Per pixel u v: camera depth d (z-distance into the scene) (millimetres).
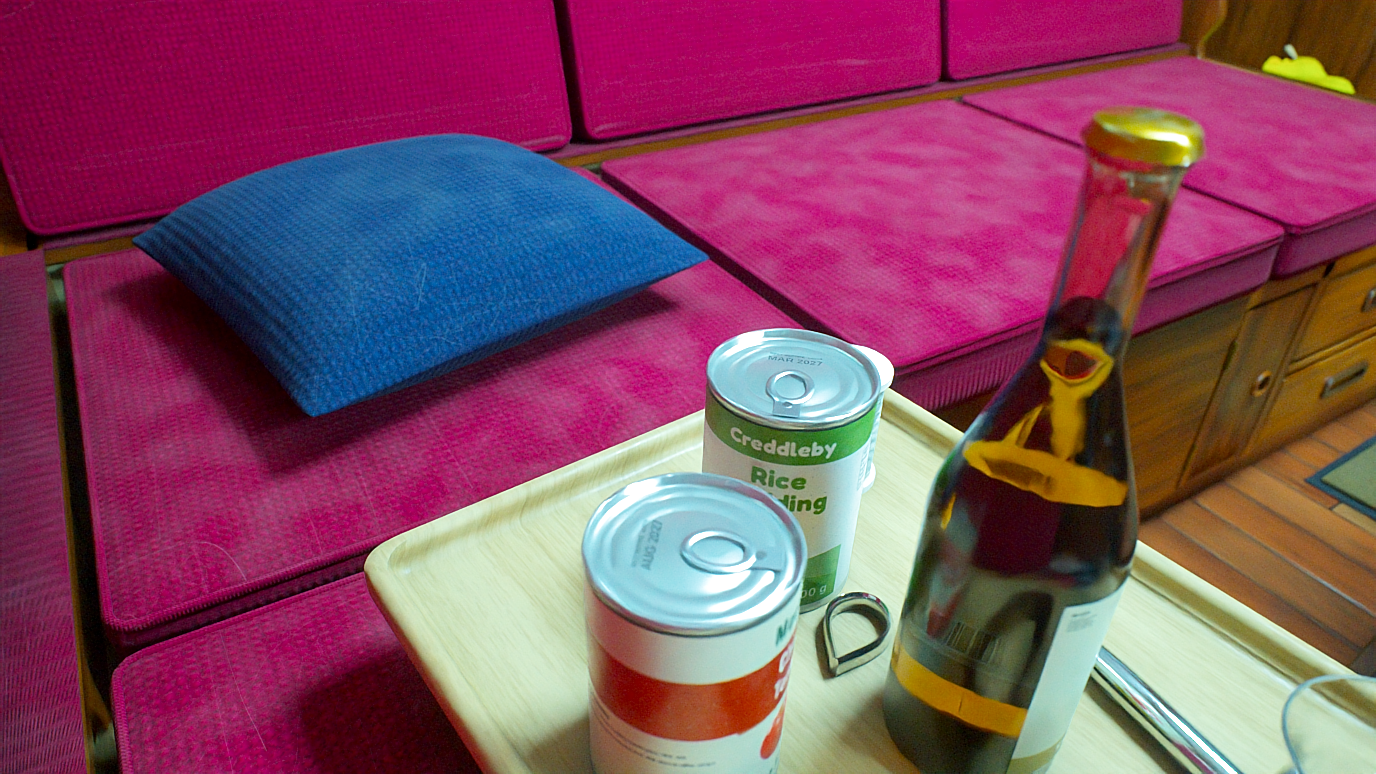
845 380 408
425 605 433
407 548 449
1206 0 1620
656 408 700
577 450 659
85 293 833
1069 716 343
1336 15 2009
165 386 703
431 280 652
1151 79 1463
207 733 459
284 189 741
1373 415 1501
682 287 853
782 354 425
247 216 716
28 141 859
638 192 1063
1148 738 384
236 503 594
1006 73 1476
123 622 523
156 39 881
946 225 963
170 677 488
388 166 773
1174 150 239
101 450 649
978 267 897
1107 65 1569
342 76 973
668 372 733
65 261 902
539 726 381
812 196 1024
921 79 1376
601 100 1131
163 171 918
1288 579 1185
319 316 623
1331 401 1391
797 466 387
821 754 373
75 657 488
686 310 813
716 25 1174
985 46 1417
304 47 946
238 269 681
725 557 314
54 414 665
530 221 714
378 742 448
